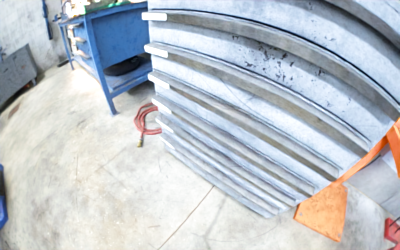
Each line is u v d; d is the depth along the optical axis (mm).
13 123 963
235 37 291
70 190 696
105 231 589
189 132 632
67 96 1358
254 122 378
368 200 702
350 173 650
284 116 327
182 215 720
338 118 241
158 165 915
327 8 144
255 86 299
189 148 715
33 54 1539
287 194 463
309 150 325
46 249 374
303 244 587
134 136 1055
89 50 786
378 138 189
